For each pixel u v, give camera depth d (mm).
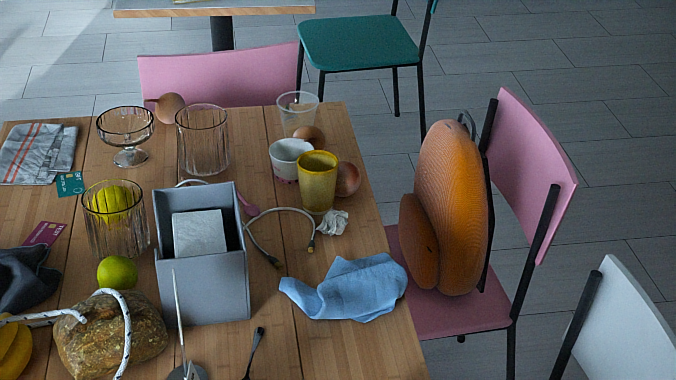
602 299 1459
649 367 1328
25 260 1489
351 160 1826
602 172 3129
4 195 1703
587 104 3548
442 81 3696
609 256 1448
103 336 1284
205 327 1406
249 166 1802
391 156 3197
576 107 3525
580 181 3079
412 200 1884
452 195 1703
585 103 3554
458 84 3676
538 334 2437
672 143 3303
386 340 1387
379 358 1355
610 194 3014
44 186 1730
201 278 1350
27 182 1735
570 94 3617
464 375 2305
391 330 1406
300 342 1381
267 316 1429
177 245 1417
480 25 4185
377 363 1346
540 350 2385
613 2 4447
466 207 1688
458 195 1689
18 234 1601
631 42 4049
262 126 1937
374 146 3253
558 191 1649
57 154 1819
